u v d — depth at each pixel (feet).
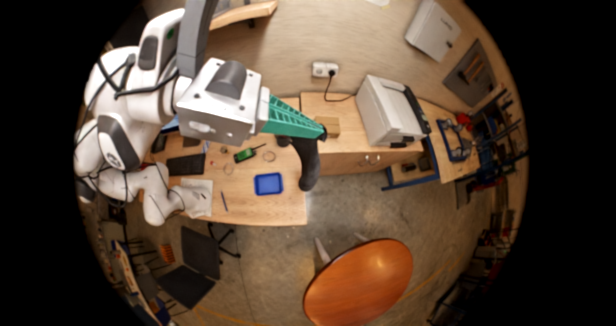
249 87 0.406
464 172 1.764
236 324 2.261
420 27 0.602
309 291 1.543
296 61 1.841
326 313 1.339
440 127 2.028
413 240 3.842
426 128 1.597
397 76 1.919
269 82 2.262
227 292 3.023
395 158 2.877
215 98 0.301
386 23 0.909
